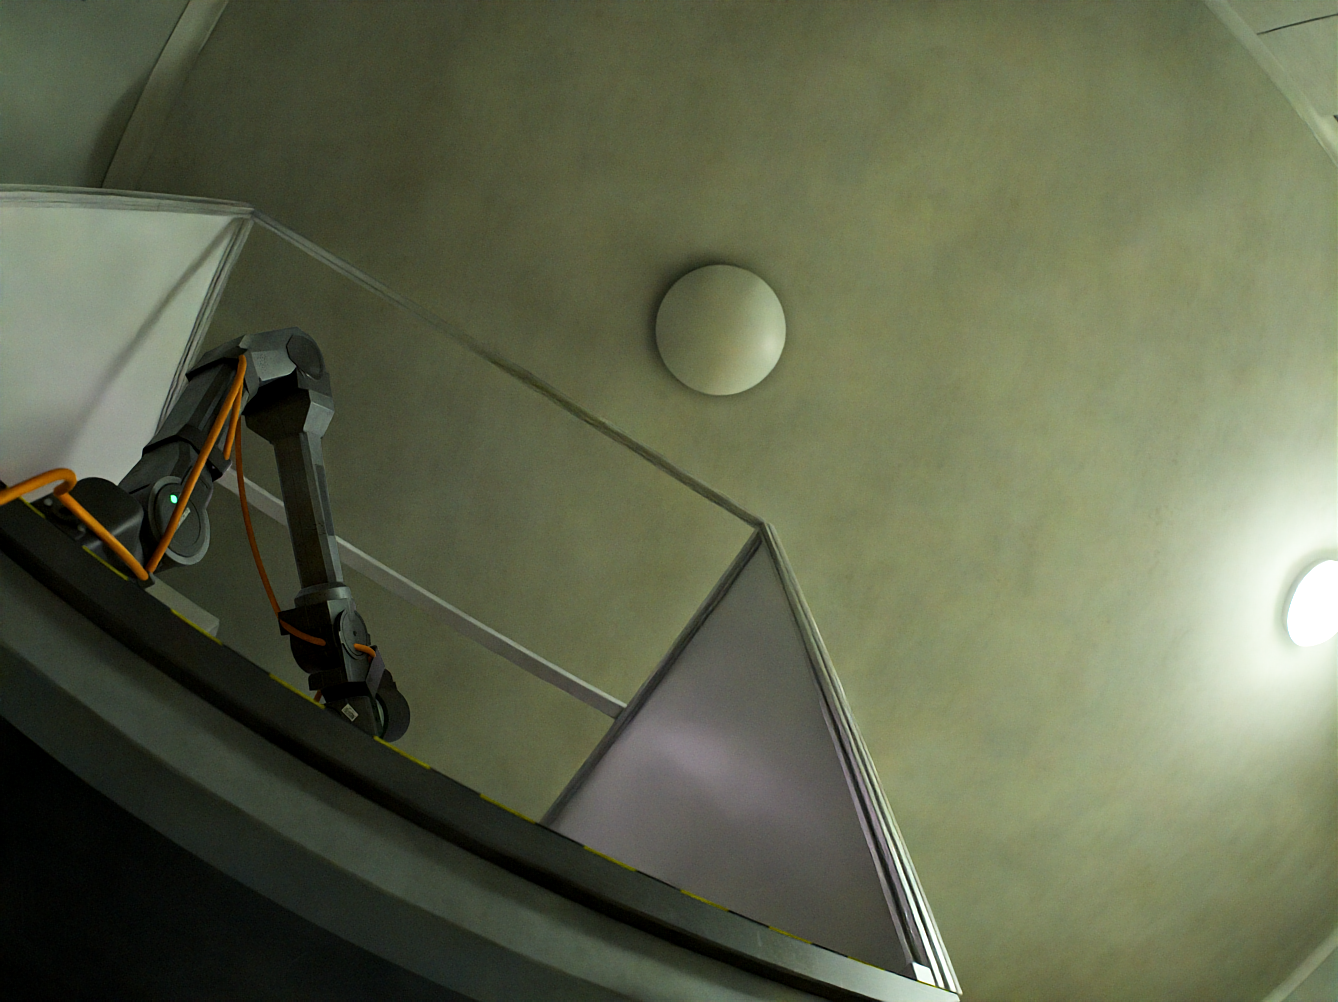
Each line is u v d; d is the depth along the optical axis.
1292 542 2.061
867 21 1.599
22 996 0.423
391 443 1.952
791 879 0.675
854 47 1.623
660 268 1.811
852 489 1.999
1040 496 2.006
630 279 1.819
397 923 0.290
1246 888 2.634
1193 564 2.082
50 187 0.651
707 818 0.913
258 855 0.279
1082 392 1.907
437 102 1.664
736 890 0.750
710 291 1.718
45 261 0.719
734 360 1.754
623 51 1.631
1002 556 2.066
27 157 1.276
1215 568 2.088
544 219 1.768
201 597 2.104
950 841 2.423
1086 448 1.959
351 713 0.624
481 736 2.256
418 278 1.811
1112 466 1.977
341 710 0.620
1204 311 1.821
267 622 2.130
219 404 0.534
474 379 1.898
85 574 0.301
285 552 2.054
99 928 0.373
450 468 1.976
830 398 1.918
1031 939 2.634
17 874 0.362
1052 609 2.125
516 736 2.255
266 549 2.051
